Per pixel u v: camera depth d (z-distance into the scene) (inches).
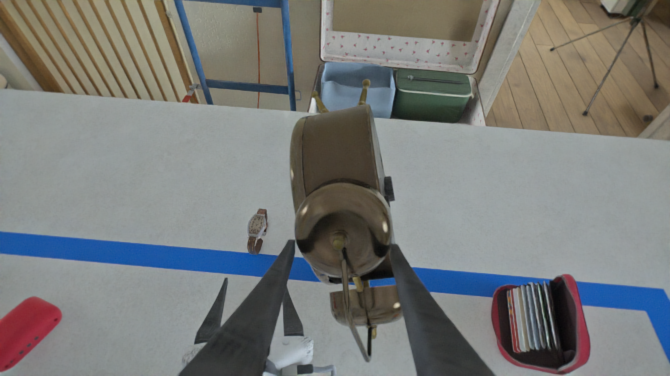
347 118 8.26
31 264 21.16
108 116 29.53
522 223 23.82
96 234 22.53
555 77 92.23
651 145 28.88
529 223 23.83
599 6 118.74
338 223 6.41
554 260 22.14
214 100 64.61
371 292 8.02
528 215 24.24
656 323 19.82
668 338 19.33
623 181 26.37
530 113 82.84
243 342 4.07
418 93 45.88
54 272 20.88
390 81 50.31
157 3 53.41
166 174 25.76
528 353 17.75
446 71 49.59
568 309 17.95
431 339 4.24
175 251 21.91
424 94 45.89
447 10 45.83
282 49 54.94
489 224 23.71
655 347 19.03
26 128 28.40
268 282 5.41
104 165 26.16
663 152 28.40
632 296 20.78
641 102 86.45
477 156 27.64
